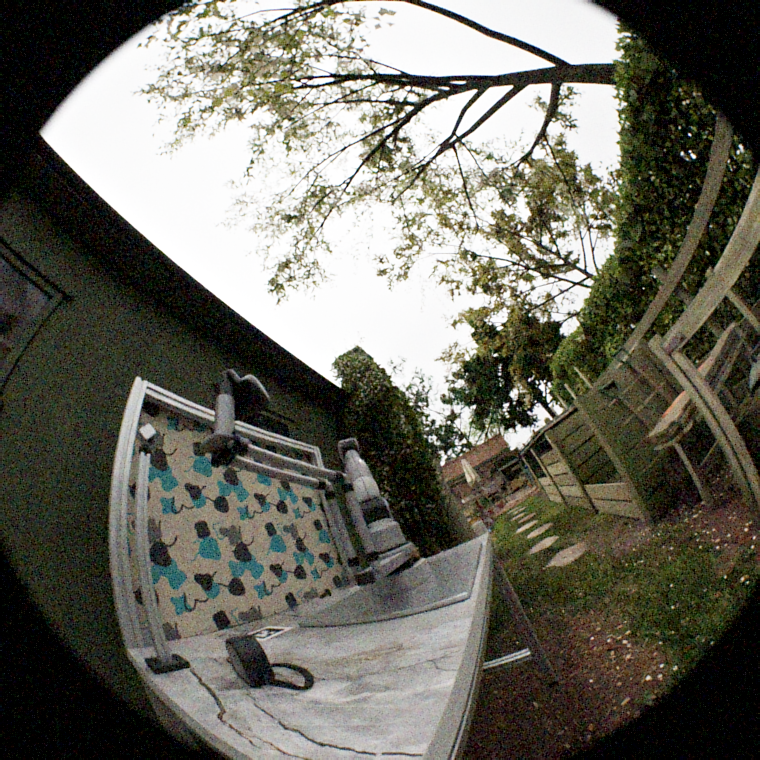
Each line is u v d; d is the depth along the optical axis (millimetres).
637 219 913
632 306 1406
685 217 582
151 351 758
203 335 1154
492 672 363
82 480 283
